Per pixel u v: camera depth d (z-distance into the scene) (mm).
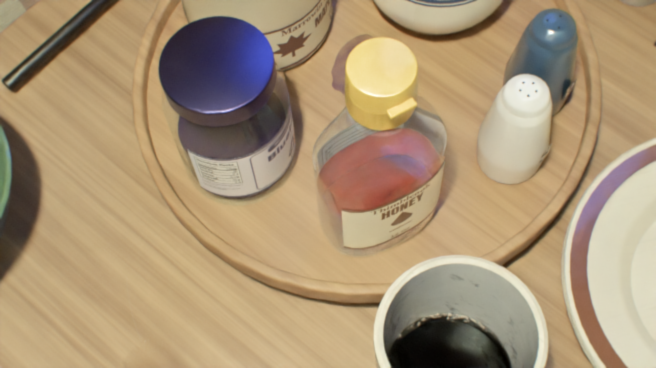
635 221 581
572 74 565
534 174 579
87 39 671
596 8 669
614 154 620
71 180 624
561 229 598
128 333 578
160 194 586
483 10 586
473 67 616
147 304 585
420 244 565
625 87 641
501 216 571
